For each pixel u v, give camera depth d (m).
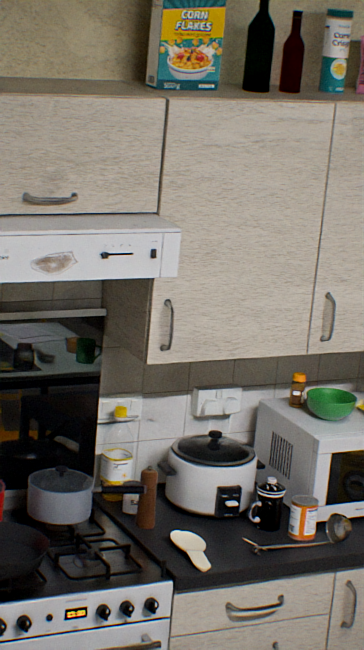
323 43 4.239
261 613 4.124
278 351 4.236
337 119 4.101
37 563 3.815
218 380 4.553
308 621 4.206
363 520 4.419
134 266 3.786
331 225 4.193
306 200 4.132
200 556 4.059
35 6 3.967
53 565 3.978
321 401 4.376
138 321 4.089
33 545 3.957
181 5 3.957
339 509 4.365
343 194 4.180
